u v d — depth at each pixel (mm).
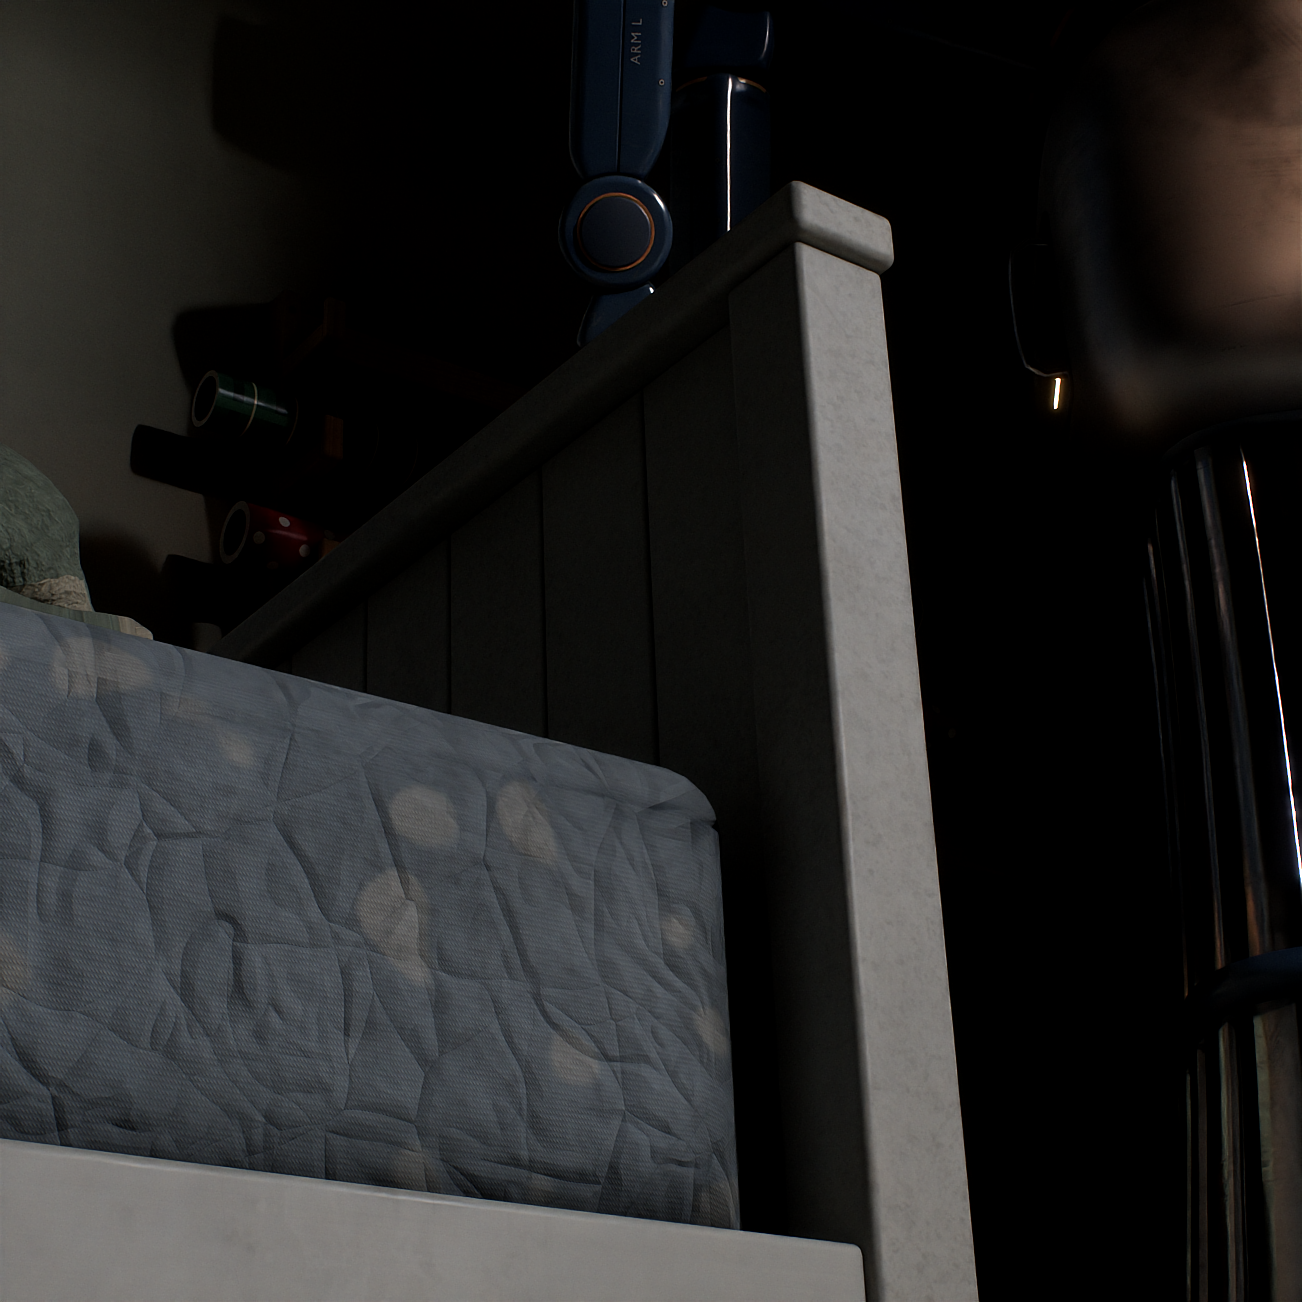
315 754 753
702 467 972
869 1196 773
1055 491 1509
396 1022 734
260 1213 646
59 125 2077
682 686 948
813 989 818
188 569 1985
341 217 2233
